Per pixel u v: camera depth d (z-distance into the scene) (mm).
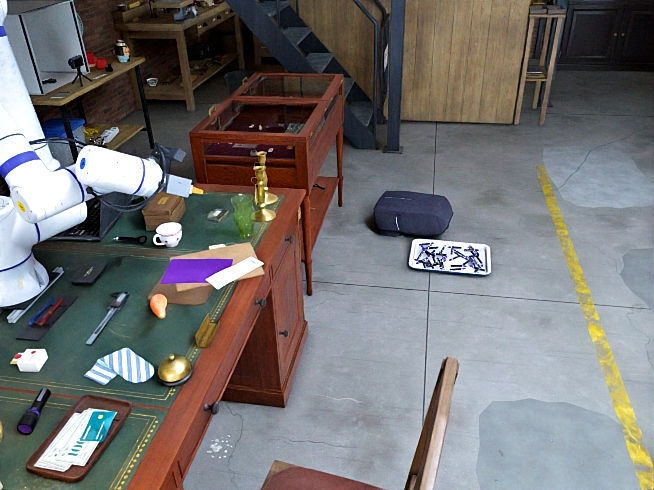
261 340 2186
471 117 5196
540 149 4670
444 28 4842
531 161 4463
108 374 1445
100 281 1815
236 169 2683
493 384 2429
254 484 2042
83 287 1789
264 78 3431
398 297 2981
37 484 1177
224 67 7340
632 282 3037
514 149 4685
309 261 2894
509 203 3861
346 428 2248
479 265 3197
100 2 5153
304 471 1555
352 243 3466
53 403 1370
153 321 1632
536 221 3637
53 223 1711
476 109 5150
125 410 1339
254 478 2063
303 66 4511
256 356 2229
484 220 3667
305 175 2630
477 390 2402
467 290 3017
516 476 2040
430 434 1004
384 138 4985
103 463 1218
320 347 2662
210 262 1879
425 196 3537
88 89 3868
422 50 4967
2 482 1184
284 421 2287
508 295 2969
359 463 2106
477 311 2862
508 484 2013
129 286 1787
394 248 3402
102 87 5283
